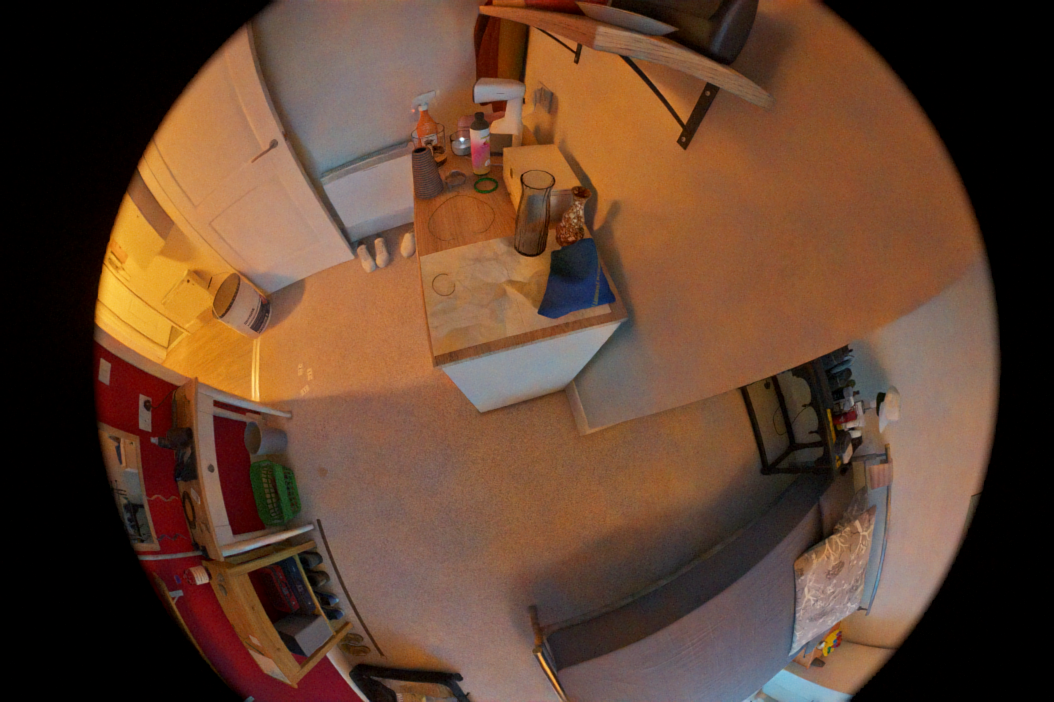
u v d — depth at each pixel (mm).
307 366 1281
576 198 521
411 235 1532
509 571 1132
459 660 899
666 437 1424
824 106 89
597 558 1197
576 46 393
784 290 259
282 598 561
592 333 679
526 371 837
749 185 250
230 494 668
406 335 1416
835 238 166
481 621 1016
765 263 276
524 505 1246
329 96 595
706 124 259
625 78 341
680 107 281
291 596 607
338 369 1309
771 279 275
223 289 926
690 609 710
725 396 1543
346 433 1220
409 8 344
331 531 1041
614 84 376
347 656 734
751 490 1381
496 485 1259
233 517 620
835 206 149
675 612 735
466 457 1280
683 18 105
